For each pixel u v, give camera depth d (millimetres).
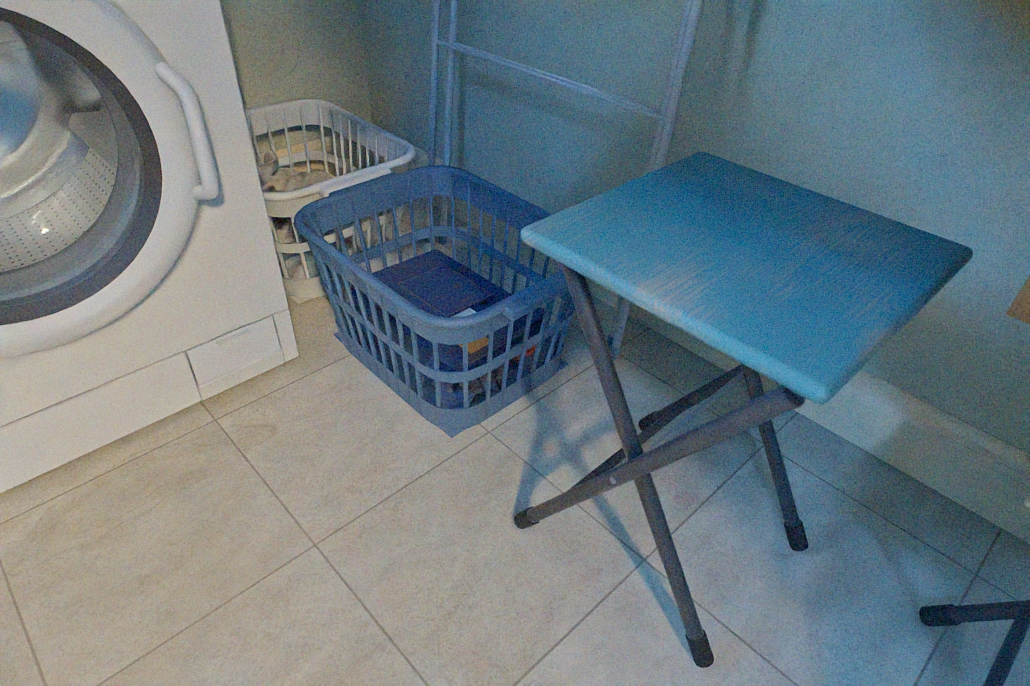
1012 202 750
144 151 774
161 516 877
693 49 959
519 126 1296
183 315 937
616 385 651
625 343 1203
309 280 1253
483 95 1336
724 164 733
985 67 717
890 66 783
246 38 1385
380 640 753
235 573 814
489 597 799
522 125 1289
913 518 911
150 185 794
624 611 790
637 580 823
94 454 958
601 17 1052
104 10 672
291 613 775
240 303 992
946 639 774
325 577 813
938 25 732
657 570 835
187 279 915
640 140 1095
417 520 884
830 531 890
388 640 753
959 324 846
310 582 807
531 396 1083
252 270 979
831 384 444
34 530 854
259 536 857
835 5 799
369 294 950
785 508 842
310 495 911
